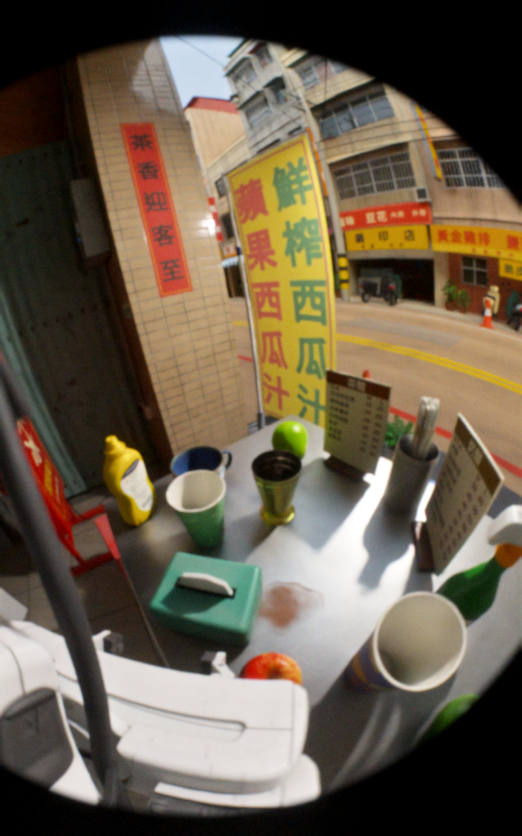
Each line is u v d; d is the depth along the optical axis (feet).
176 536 1.579
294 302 3.538
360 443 1.569
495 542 0.432
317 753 0.404
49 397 4.676
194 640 0.986
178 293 3.388
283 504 1.399
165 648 0.965
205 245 3.237
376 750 0.317
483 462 0.641
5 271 3.433
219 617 0.844
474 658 0.421
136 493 1.647
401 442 1.313
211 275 3.460
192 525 1.324
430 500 1.107
